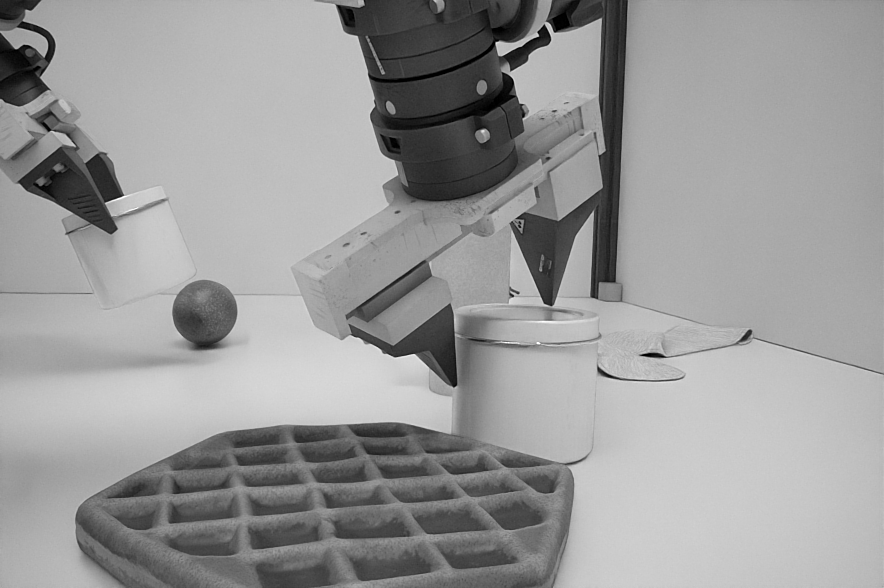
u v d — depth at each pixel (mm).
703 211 957
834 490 364
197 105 1110
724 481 374
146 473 308
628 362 643
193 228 1126
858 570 279
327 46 1135
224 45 1109
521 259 1220
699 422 484
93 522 264
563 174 391
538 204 403
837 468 398
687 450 424
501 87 341
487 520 272
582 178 403
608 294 1189
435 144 328
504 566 234
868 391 587
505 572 233
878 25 663
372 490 304
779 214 804
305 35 1128
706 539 305
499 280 533
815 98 747
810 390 586
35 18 1060
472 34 316
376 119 348
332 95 1143
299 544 244
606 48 1185
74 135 610
